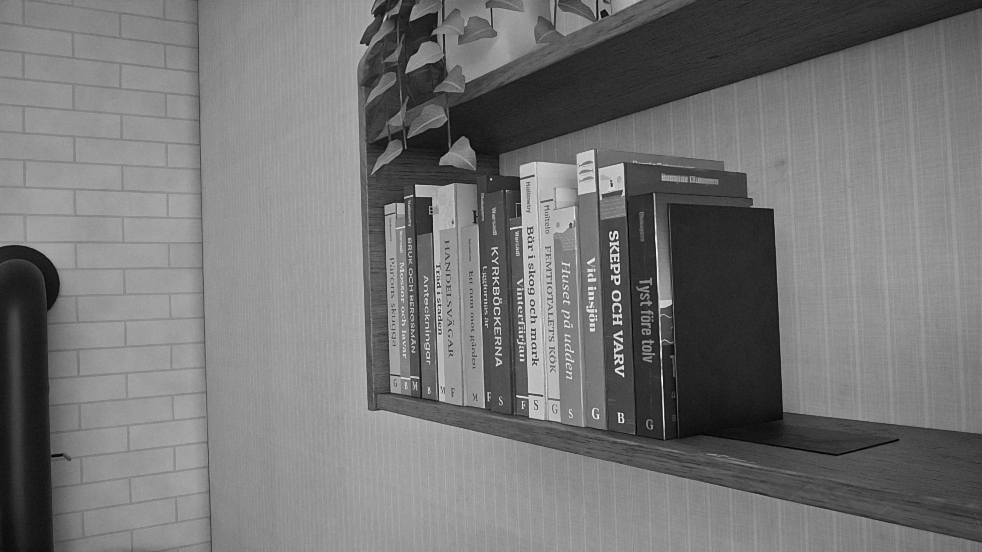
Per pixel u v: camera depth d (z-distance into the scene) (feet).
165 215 7.631
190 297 7.726
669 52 2.007
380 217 3.054
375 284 3.029
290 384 5.675
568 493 3.019
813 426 1.943
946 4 1.711
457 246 2.586
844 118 2.036
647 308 1.881
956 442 1.670
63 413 7.066
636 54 2.015
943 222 1.828
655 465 1.774
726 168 2.363
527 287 2.261
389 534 4.343
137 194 7.499
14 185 6.933
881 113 1.951
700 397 1.897
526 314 2.267
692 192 2.070
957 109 1.796
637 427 1.915
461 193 2.604
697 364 1.896
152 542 7.424
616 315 1.972
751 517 2.302
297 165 5.488
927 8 1.734
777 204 2.214
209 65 7.521
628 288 1.934
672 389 1.861
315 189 5.203
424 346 2.790
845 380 2.045
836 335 2.066
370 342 3.014
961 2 1.700
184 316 7.686
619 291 1.961
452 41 2.533
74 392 7.123
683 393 1.866
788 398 2.192
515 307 2.334
